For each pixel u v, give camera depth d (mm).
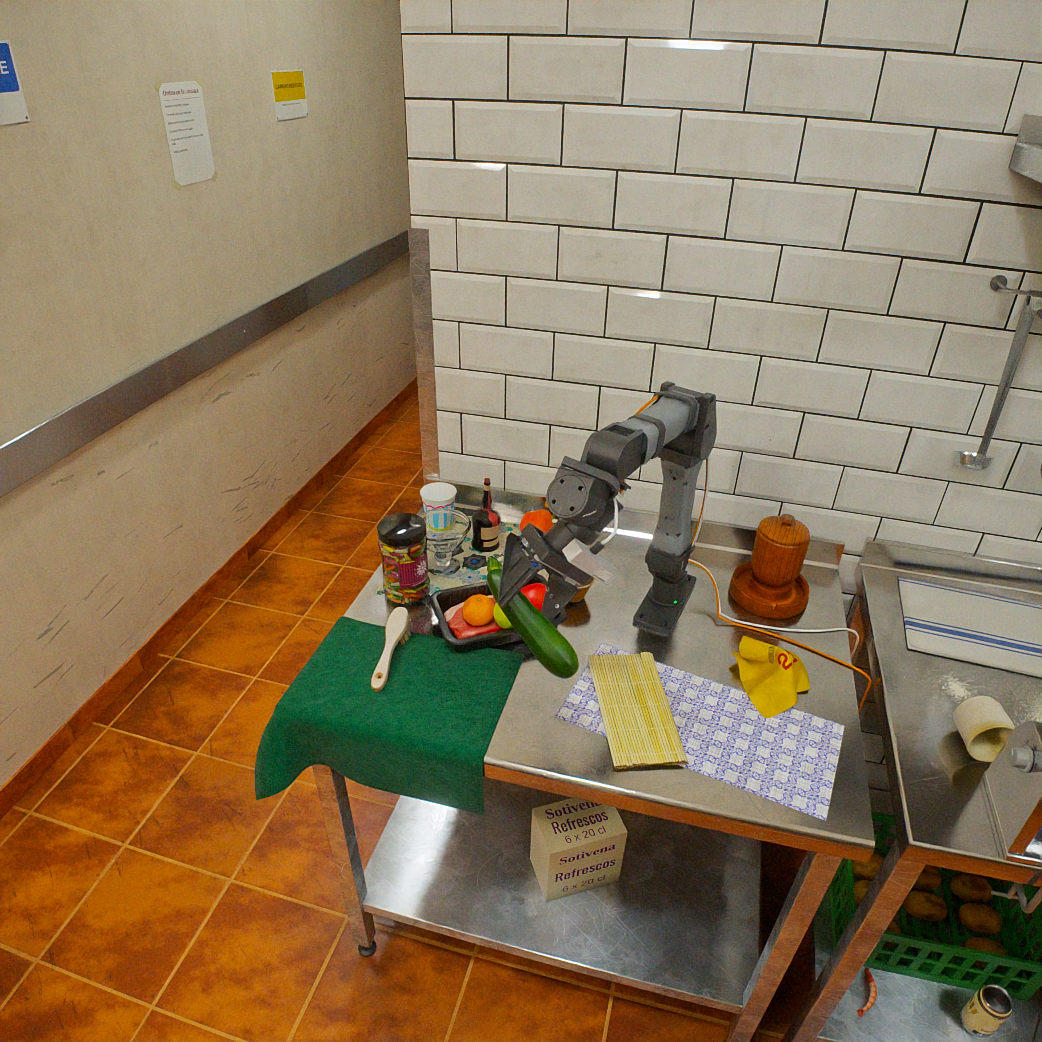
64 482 2035
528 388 1546
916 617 1386
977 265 1203
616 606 1440
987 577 1475
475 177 1343
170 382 2351
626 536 1644
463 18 1204
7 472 1811
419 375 1595
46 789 2057
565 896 1600
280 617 2719
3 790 1962
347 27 3040
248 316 2697
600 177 1287
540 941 1516
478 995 1636
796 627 1396
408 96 1299
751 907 1583
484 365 1545
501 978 1669
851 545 1542
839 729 1183
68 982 1616
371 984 1650
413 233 1428
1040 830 988
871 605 1423
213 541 2770
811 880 1126
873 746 1820
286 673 2480
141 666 2462
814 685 1268
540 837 1540
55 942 1692
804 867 1144
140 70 2024
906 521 1484
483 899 1592
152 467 2379
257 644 2595
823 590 1493
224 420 2715
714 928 1543
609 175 1282
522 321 1470
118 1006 1580
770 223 1254
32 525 1949
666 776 1105
